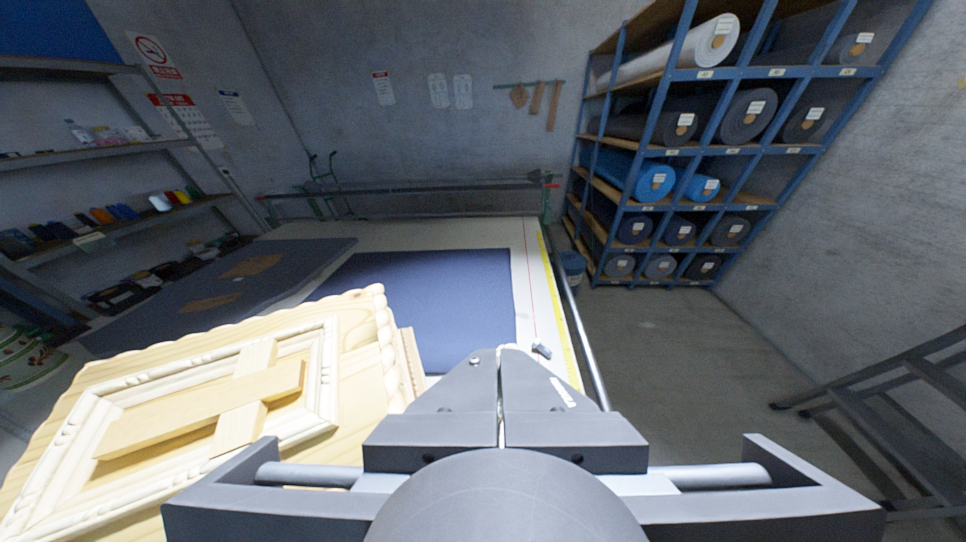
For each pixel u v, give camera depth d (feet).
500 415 0.502
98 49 3.555
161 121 5.124
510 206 10.008
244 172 6.971
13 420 1.338
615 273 5.923
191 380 0.676
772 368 4.021
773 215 4.437
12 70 3.124
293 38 6.822
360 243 3.382
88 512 0.432
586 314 5.480
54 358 1.662
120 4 4.331
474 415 0.191
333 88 7.644
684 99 4.570
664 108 5.011
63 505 0.453
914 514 2.041
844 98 3.336
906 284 2.757
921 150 2.606
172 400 0.644
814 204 3.775
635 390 3.896
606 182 6.184
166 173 5.261
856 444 2.967
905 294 2.764
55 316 3.269
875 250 3.052
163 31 5.024
